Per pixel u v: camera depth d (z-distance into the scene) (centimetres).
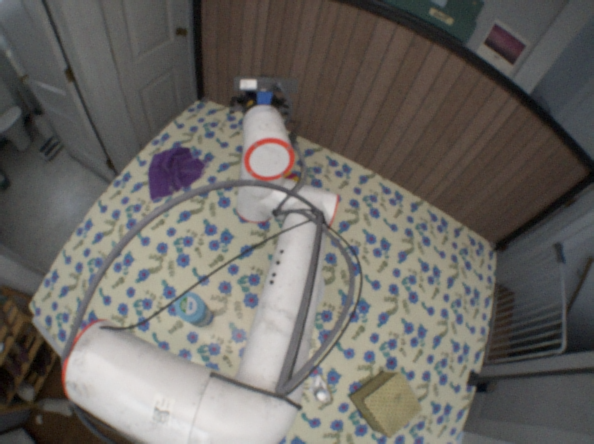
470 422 107.6
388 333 78.2
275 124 41.8
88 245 75.0
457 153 82.0
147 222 19.4
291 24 71.8
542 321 181.2
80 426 83.8
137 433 14.5
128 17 84.9
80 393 14.4
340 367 71.1
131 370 17.4
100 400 14.6
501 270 164.2
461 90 63.3
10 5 47.6
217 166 99.9
